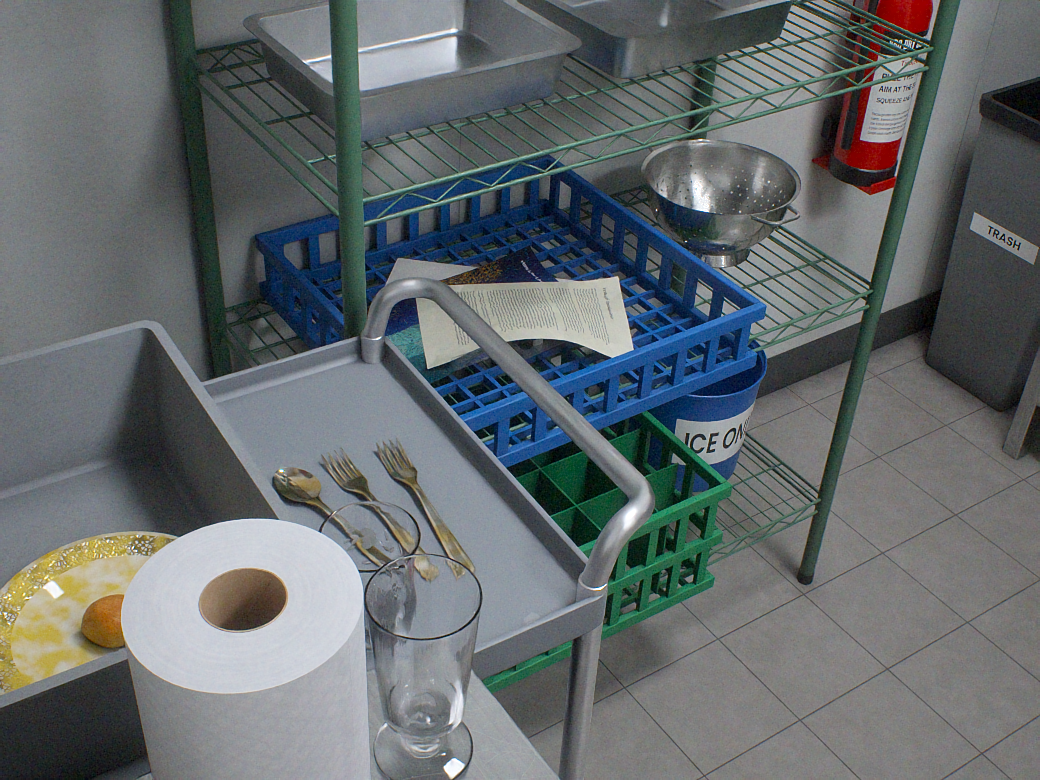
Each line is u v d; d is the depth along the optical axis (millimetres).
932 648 2189
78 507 1152
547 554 1135
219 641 648
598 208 1933
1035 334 2612
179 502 1163
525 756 878
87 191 1620
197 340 1836
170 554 695
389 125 1402
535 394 1183
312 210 1829
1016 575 2340
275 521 719
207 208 1694
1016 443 2589
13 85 1497
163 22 1559
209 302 1782
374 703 909
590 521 1848
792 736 2029
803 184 2435
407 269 1891
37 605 1041
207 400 1078
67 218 1624
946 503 2490
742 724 2043
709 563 2084
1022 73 2651
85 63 1532
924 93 1735
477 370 1707
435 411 1282
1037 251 2505
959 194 2758
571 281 1885
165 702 639
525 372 1201
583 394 1576
